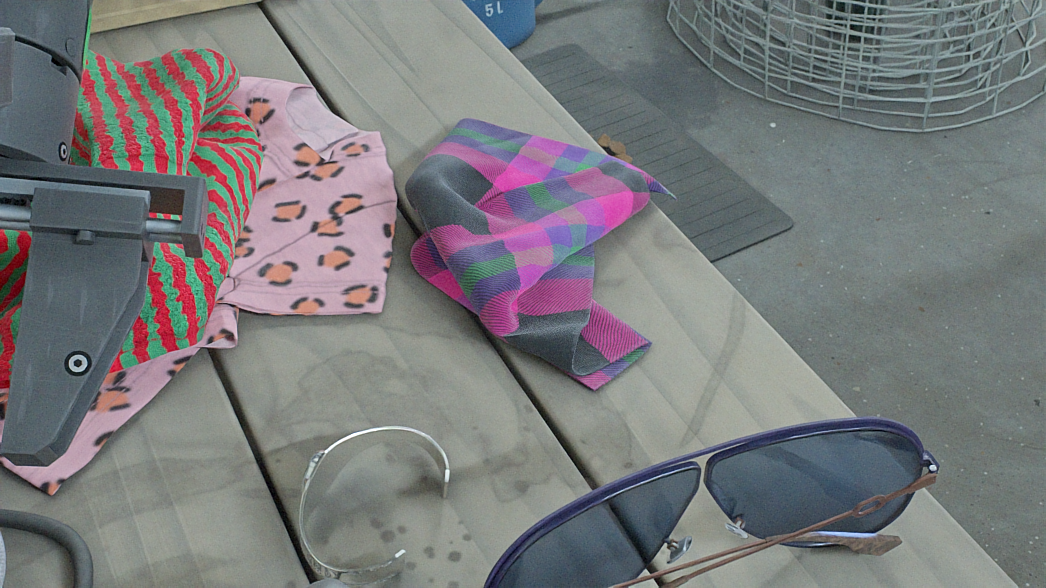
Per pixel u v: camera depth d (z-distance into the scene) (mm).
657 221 558
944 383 1587
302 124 623
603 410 476
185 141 548
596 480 453
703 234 1818
